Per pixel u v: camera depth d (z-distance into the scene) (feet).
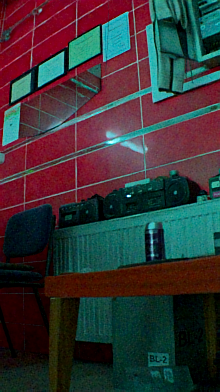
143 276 2.237
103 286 2.545
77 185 7.531
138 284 2.263
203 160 5.823
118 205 6.146
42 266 7.781
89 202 6.565
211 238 5.010
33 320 7.683
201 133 5.928
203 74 6.081
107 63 7.630
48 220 6.298
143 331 4.347
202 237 5.119
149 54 6.825
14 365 6.020
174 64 5.620
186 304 4.326
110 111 7.316
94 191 7.204
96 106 7.598
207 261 1.865
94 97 7.686
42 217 6.418
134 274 2.305
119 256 5.982
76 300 3.140
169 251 5.416
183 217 5.346
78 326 6.236
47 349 7.272
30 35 9.849
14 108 9.556
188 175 5.953
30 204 8.401
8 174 9.187
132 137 6.843
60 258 6.807
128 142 6.879
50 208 6.403
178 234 5.362
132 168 6.711
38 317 7.599
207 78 5.926
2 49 10.736
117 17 7.690
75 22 8.634
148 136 6.610
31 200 8.400
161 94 6.482
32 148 8.733
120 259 5.958
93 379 5.012
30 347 7.606
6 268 5.738
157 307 4.274
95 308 6.100
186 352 4.153
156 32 5.583
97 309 6.041
